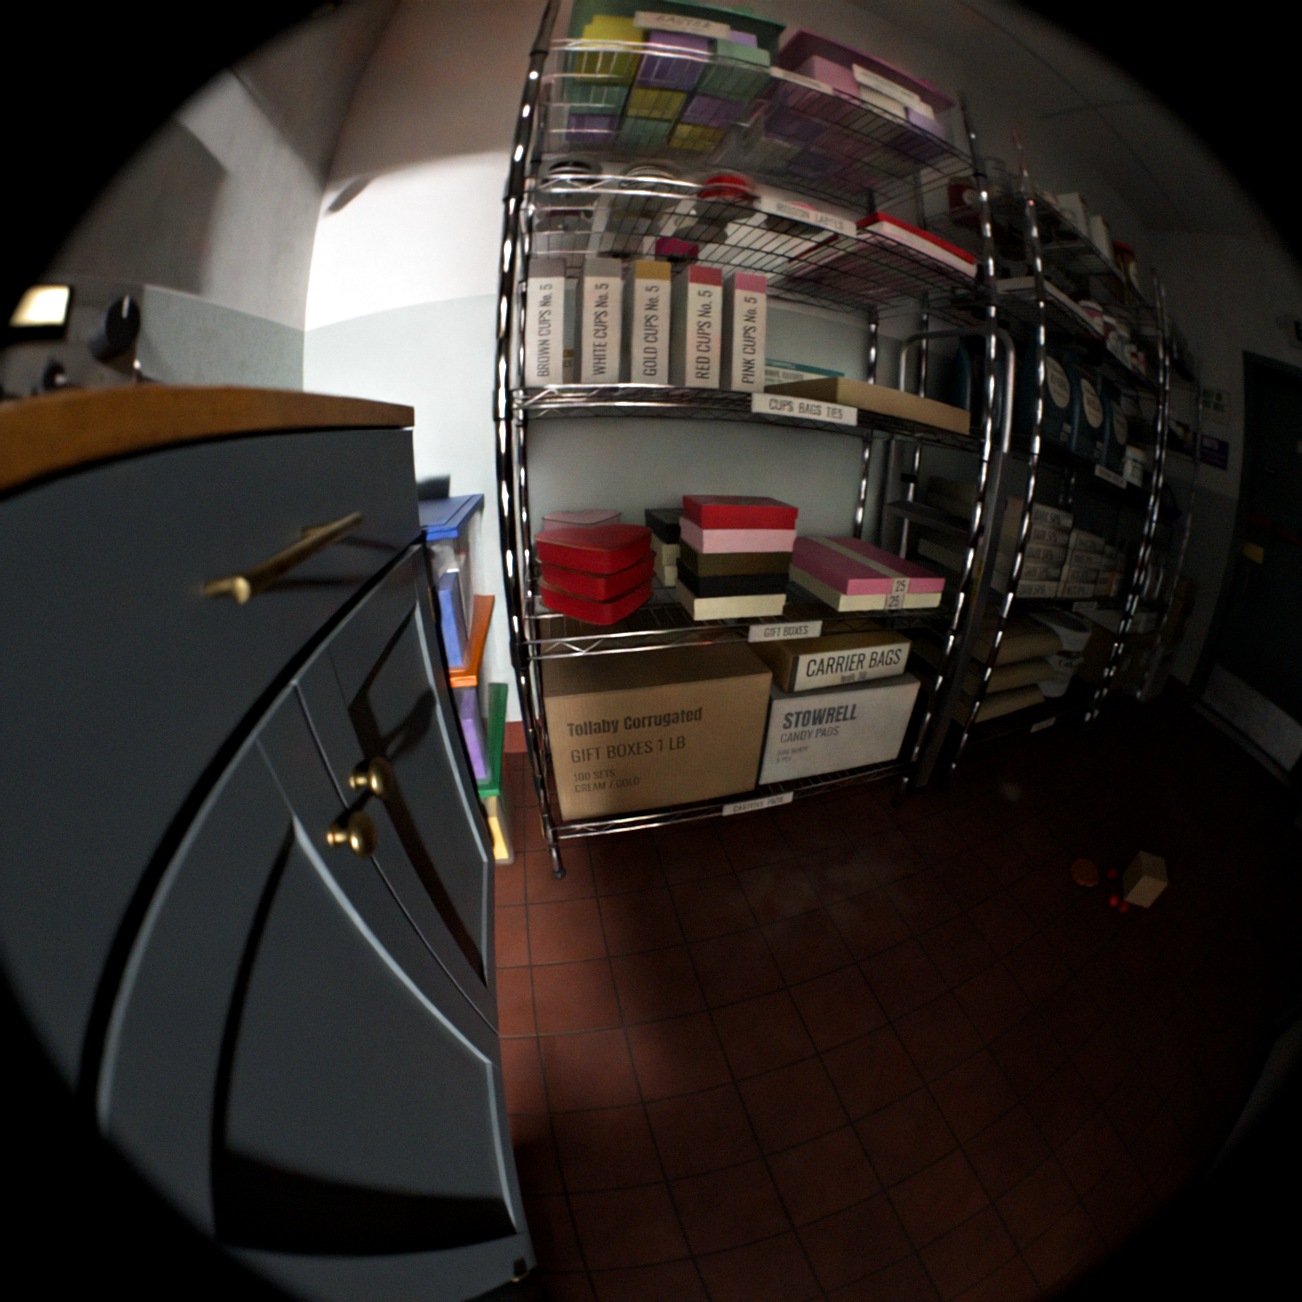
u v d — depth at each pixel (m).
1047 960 0.656
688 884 0.950
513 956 0.757
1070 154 0.605
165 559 0.115
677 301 0.585
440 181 0.585
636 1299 0.178
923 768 1.142
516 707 1.269
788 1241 0.272
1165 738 1.320
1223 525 1.173
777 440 1.112
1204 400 1.047
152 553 0.106
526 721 0.756
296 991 0.163
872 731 1.022
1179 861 0.756
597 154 0.626
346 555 0.331
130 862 0.075
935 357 1.079
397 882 0.358
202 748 0.139
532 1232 0.275
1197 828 0.836
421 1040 0.298
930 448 1.216
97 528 0.069
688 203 0.763
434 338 0.797
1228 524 1.137
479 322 0.810
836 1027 0.633
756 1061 0.587
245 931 0.135
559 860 0.924
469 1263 0.112
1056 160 0.647
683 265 0.789
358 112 0.354
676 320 0.603
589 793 0.881
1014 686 1.183
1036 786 1.173
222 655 0.163
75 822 0.050
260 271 0.418
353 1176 0.104
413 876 0.402
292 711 0.234
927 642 1.329
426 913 0.410
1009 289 0.668
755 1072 0.568
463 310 0.784
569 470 1.029
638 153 0.663
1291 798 0.711
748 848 1.045
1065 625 1.288
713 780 0.951
